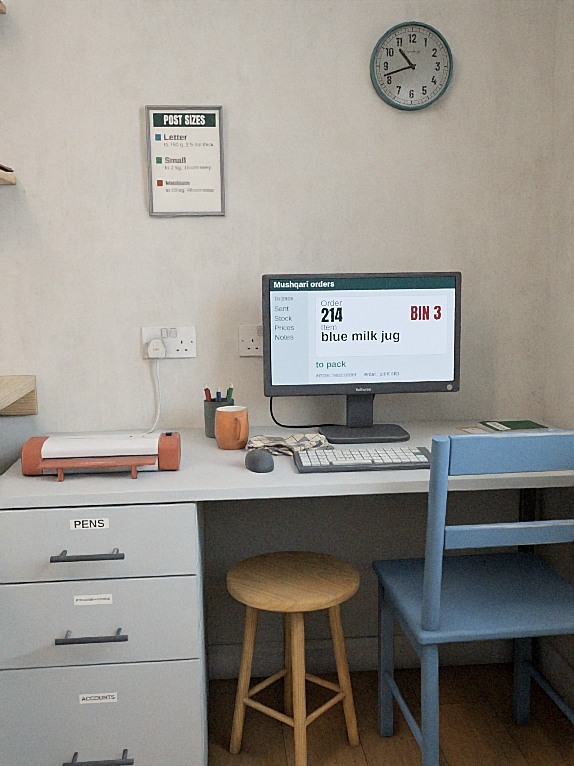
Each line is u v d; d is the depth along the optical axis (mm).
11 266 2022
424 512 2168
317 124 2040
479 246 2122
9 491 1516
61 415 2087
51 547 1504
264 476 1600
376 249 2099
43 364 2064
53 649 1533
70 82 1972
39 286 2035
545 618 1571
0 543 1494
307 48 2011
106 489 1520
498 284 2141
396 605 1676
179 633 1551
